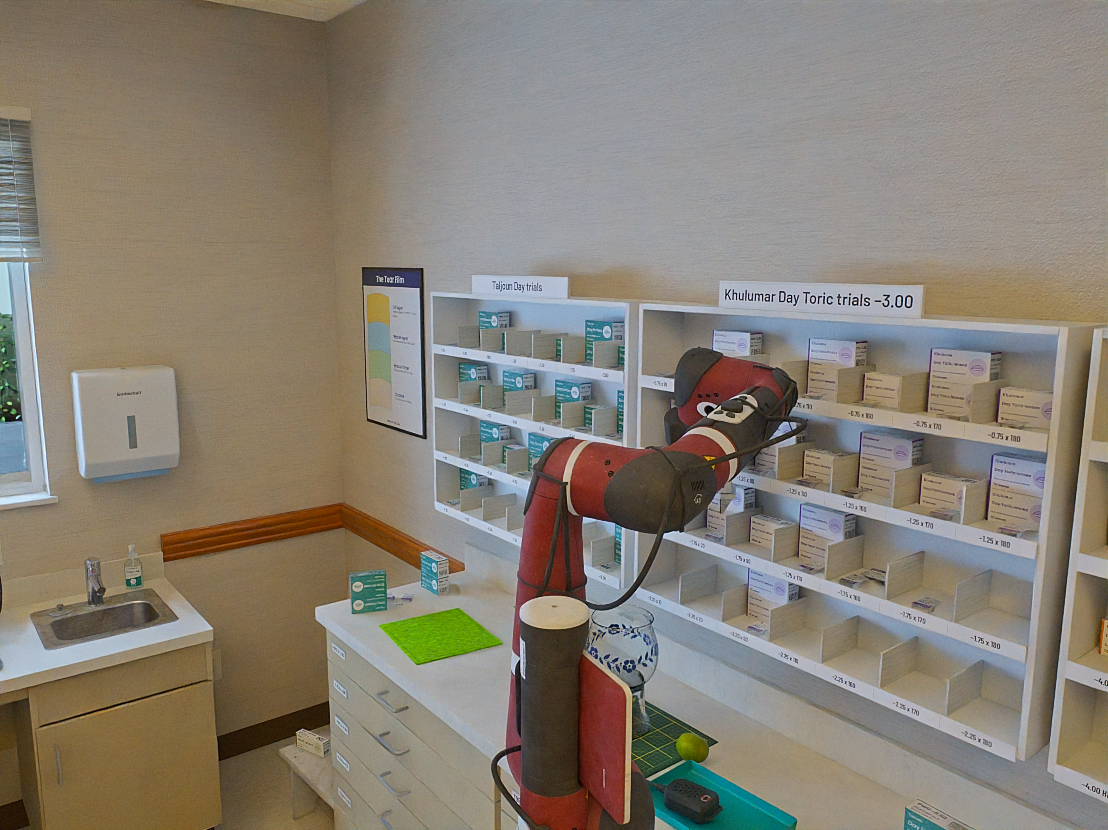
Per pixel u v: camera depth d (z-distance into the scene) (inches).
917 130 56.51
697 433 46.65
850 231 61.07
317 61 123.28
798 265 64.76
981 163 53.51
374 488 125.75
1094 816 52.09
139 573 114.50
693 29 70.45
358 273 122.92
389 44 109.57
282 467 128.07
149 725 99.91
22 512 108.09
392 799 85.34
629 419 73.69
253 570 127.43
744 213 68.23
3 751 110.33
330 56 123.10
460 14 96.48
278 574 129.90
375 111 114.23
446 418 100.23
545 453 46.59
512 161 91.57
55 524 110.54
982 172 53.52
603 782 38.11
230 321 120.63
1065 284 50.44
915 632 59.66
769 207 66.30
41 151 104.26
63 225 106.70
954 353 53.61
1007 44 51.64
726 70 68.23
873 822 58.61
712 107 69.70
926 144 56.13
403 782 82.96
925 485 56.04
